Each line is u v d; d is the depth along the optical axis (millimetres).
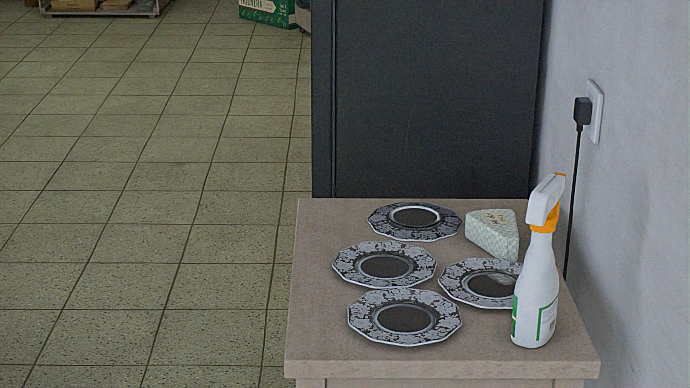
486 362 1330
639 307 1397
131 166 4002
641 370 1387
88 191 3763
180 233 3428
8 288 3057
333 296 1490
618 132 1504
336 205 1801
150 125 4464
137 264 3212
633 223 1426
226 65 5377
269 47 5732
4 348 2741
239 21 6318
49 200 3682
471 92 2008
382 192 2090
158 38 5905
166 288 3065
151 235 3412
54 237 3392
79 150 4165
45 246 3328
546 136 2017
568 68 1828
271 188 3802
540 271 1325
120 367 2659
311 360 1328
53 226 3473
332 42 1975
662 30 1303
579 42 1746
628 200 1451
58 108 4677
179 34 5998
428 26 1955
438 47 1972
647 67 1365
